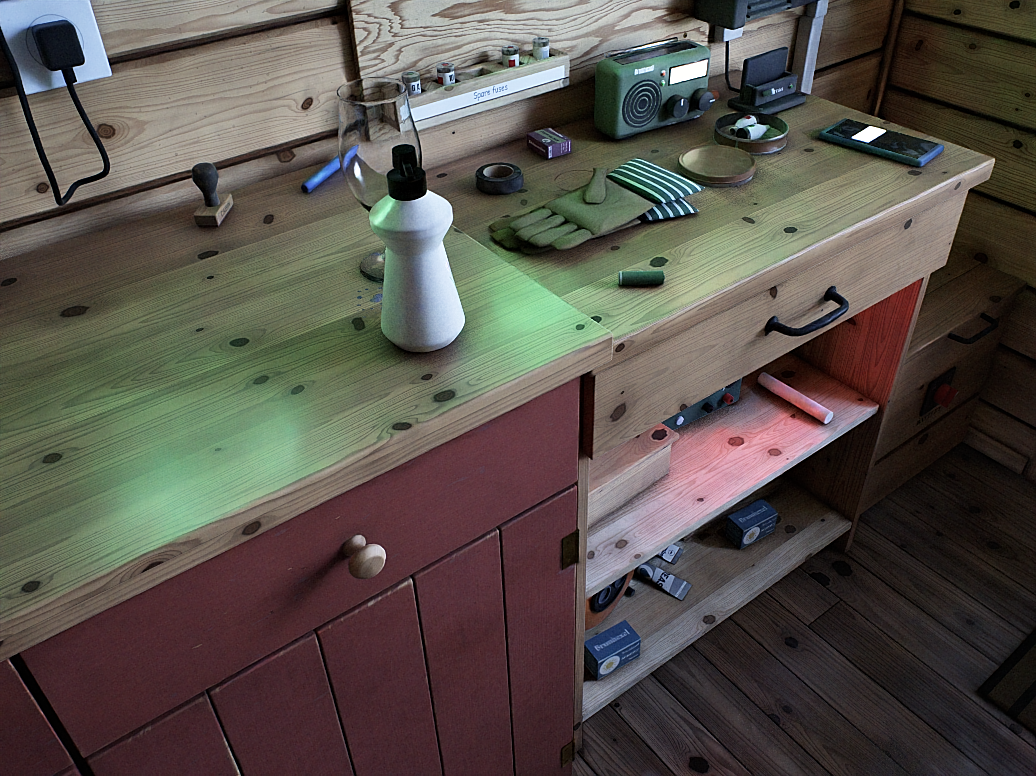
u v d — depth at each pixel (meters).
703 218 1.095
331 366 0.776
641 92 1.247
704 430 1.455
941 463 1.898
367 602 0.816
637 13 1.302
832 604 1.620
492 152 1.263
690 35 1.388
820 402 1.503
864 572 1.675
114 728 0.699
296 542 0.720
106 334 0.823
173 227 0.983
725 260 1.016
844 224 1.075
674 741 1.420
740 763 1.392
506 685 1.038
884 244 1.168
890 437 1.659
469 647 0.951
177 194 1.035
